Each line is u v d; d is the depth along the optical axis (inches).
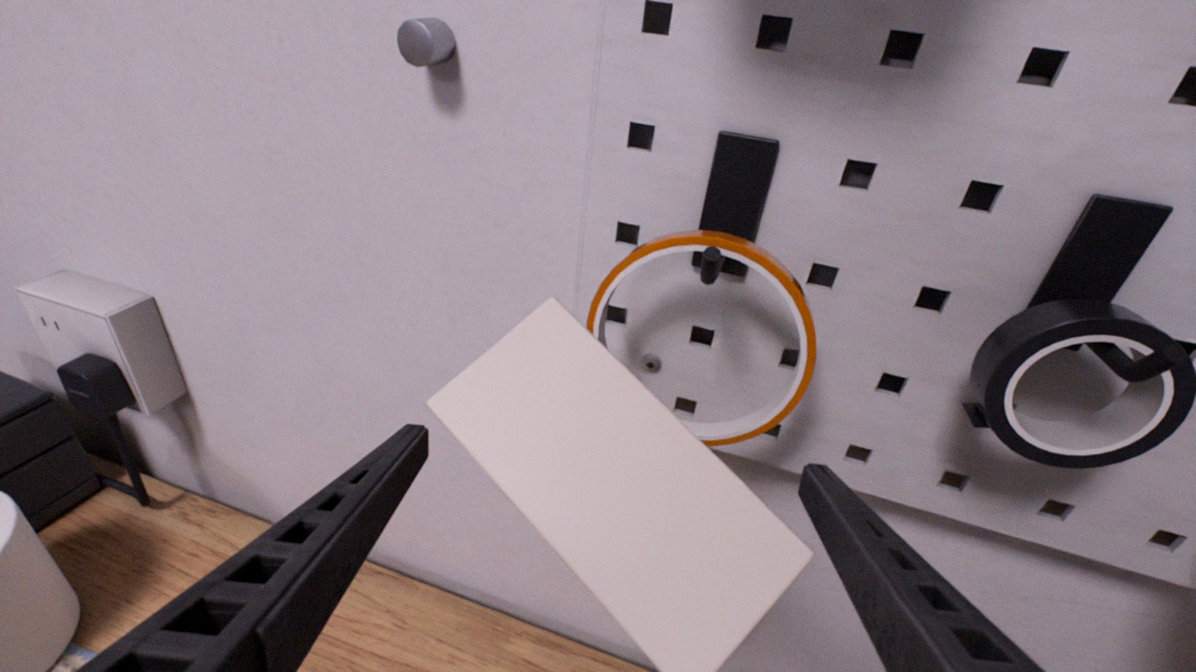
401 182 11.43
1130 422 7.12
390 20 9.87
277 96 11.36
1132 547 9.40
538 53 9.35
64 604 14.97
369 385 14.80
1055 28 6.57
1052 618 11.59
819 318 9.18
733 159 8.27
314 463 17.41
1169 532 9.93
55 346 16.37
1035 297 7.91
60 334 15.96
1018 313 7.45
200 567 17.37
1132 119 6.75
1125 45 6.46
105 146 13.59
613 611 4.12
